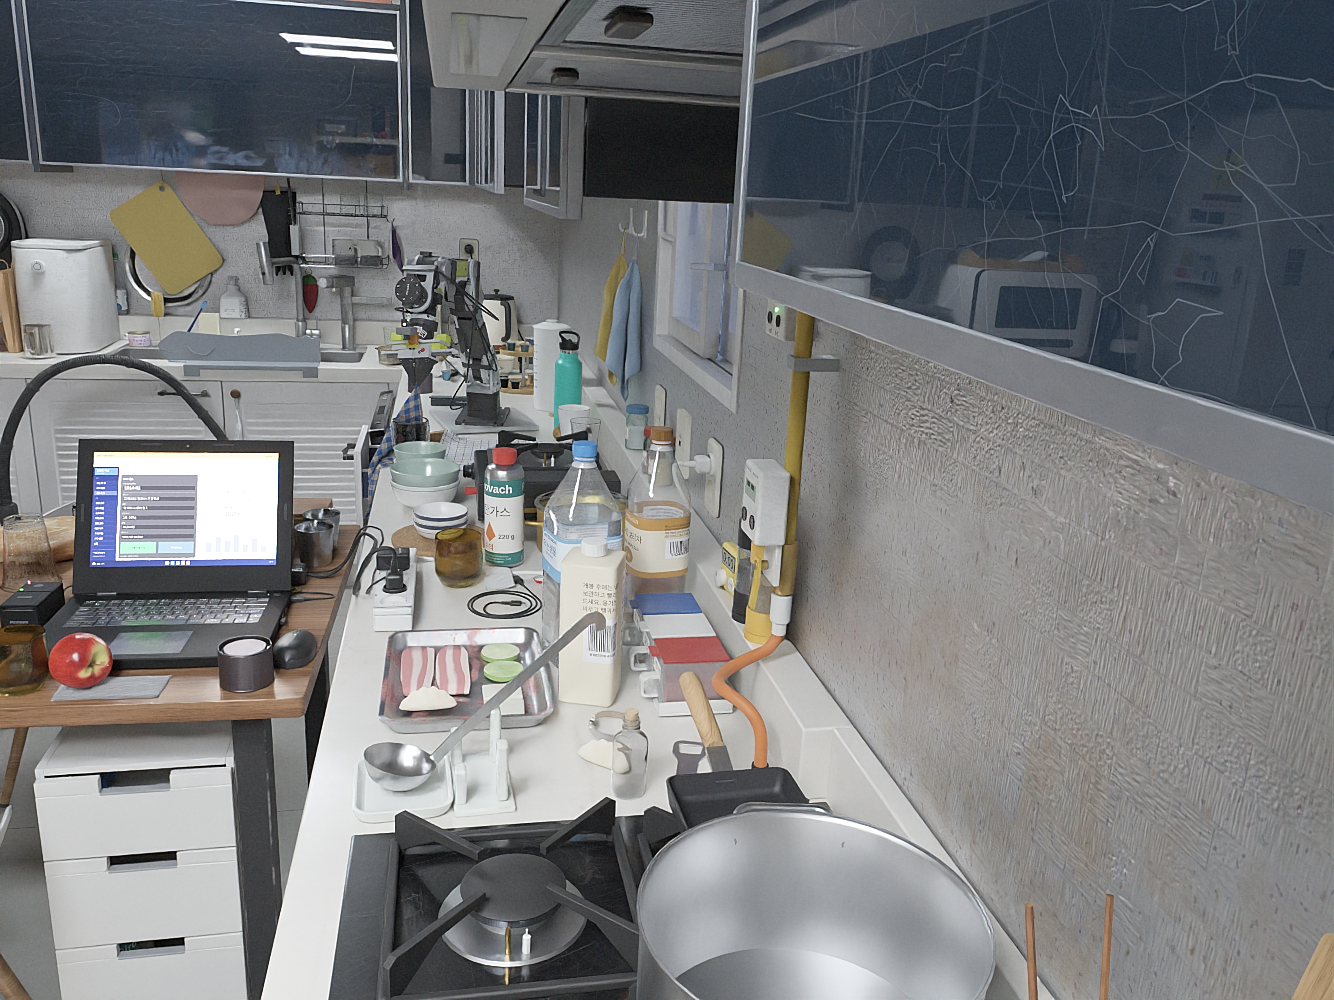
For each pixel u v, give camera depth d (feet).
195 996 5.674
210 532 6.126
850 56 0.883
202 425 11.901
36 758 8.880
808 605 4.354
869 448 3.709
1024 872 2.727
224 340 11.851
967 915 2.438
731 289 6.269
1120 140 0.530
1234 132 0.454
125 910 5.449
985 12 0.662
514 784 3.912
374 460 8.115
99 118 11.517
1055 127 0.587
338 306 13.616
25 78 11.273
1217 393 0.465
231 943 5.631
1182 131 0.486
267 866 5.553
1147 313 0.511
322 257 13.411
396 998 2.765
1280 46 0.428
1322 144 0.408
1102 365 0.547
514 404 10.479
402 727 4.185
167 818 5.357
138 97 11.533
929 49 0.739
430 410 9.786
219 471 6.174
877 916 2.714
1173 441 0.488
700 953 2.752
